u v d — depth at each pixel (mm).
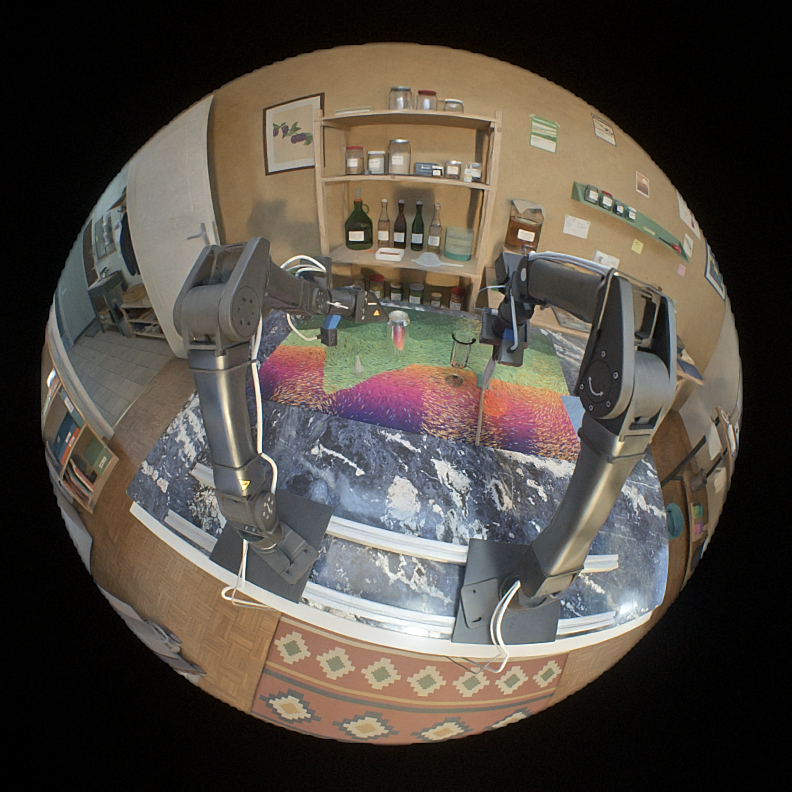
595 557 381
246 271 245
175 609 756
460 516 496
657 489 487
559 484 533
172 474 519
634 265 1104
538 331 969
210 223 1132
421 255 1272
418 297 1578
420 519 493
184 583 874
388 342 789
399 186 1249
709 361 1162
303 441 611
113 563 776
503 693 581
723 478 488
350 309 613
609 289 169
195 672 441
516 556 402
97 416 1248
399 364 799
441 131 971
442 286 1623
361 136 1065
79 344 2462
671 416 1651
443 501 519
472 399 709
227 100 784
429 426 646
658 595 275
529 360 833
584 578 378
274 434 621
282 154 1177
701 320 1031
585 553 236
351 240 1353
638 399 165
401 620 339
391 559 438
